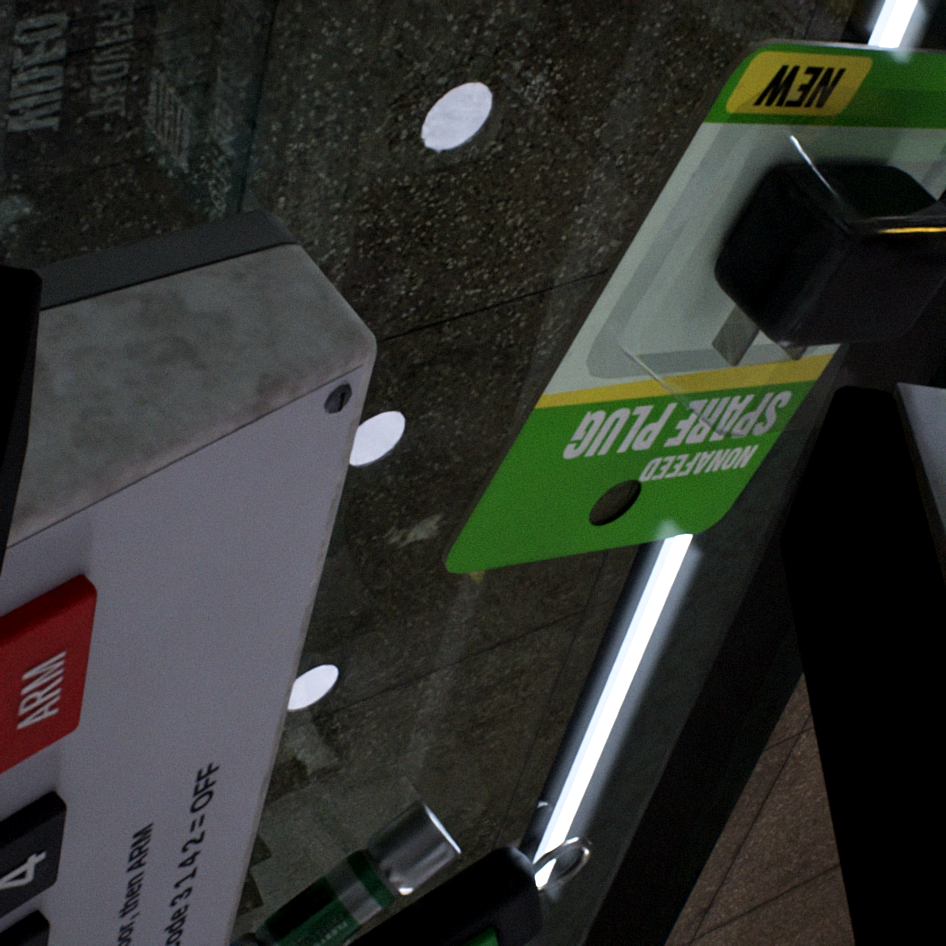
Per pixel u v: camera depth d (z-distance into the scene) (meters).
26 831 0.269
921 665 0.063
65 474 0.235
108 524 0.242
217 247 0.264
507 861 0.457
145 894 0.315
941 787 0.059
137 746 0.282
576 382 0.346
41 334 0.248
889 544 0.067
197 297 0.258
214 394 0.247
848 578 0.069
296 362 0.254
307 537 0.278
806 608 0.072
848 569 0.069
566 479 0.367
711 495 0.401
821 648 0.070
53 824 0.272
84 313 0.252
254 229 0.268
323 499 0.275
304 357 0.254
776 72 0.318
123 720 0.275
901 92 0.340
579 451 0.362
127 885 0.308
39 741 0.256
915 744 0.061
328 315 0.260
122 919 0.314
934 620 0.064
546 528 0.374
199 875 0.324
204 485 0.251
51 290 0.253
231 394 0.248
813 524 0.073
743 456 0.398
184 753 0.294
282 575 0.280
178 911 0.328
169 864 0.314
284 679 0.301
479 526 0.361
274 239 0.267
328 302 0.262
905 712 0.062
